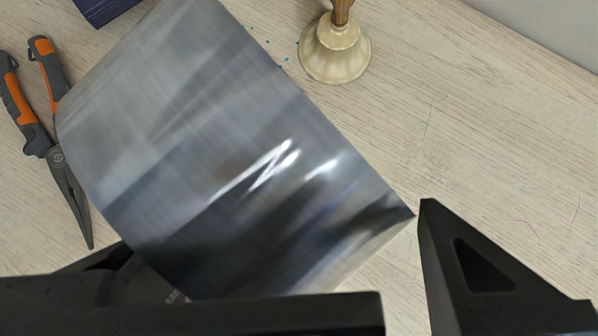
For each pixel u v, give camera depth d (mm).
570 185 474
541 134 484
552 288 108
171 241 110
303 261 120
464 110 489
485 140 483
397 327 445
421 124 485
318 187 110
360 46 475
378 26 507
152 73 113
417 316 448
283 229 113
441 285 117
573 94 493
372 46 502
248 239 112
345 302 83
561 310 104
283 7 510
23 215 463
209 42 109
